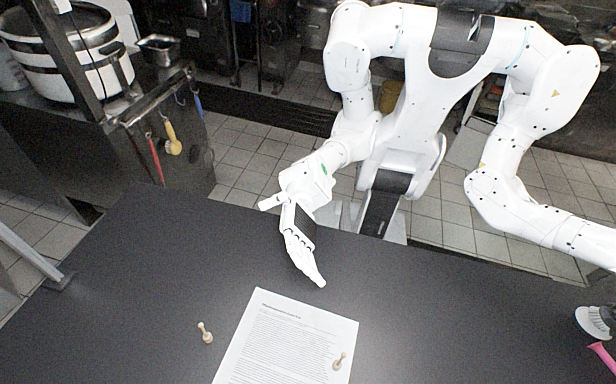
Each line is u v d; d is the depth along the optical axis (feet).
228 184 7.066
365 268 2.868
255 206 6.664
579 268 6.185
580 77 1.843
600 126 8.068
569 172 8.400
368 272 2.841
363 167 2.957
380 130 2.765
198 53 9.537
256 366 2.227
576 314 2.630
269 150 8.052
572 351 2.480
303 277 2.754
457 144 7.826
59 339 2.251
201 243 2.919
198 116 5.479
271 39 8.520
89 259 2.714
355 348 2.367
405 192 3.137
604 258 1.718
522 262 6.177
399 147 2.707
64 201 5.407
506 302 2.738
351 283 2.749
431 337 2.471
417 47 1.970
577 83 1.859
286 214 1.703
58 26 2.817
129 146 4.013
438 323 2.556
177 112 4.838
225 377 2.164
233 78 10.193
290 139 8.466
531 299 2.778
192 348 2.278
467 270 2.940
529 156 8.789
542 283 2.904
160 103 4.154
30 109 3.677
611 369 2.371
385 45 2.005
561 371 2.367
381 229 3.575
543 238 1.947
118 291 2.534
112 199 4.800
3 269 5.096
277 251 2.923
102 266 2.677
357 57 2.069
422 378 2.258
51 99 3.632
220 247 2.905
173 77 4.515
